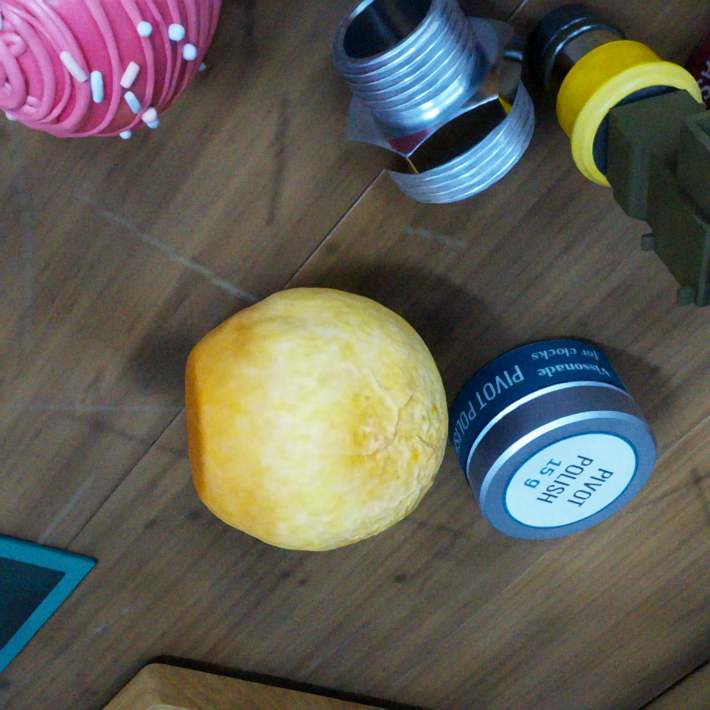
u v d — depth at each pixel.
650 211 0.152
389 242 0.205
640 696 0.377
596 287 0.228
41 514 0.235
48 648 0.270
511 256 0.216
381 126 0.164
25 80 0.120
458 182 0.167
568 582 0.310
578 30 0.169
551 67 0.172
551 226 0.213
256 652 0.295
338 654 0.307
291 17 0.169
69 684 0.283
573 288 0.227
